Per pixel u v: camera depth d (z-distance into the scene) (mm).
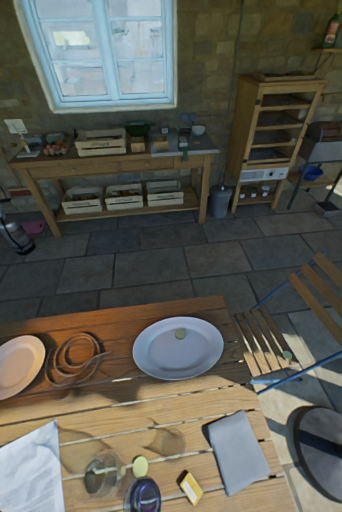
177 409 726
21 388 757
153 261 2167
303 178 2659
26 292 1923
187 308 992
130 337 909
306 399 1344
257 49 1969
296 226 2530
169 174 2712
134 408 729
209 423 699
